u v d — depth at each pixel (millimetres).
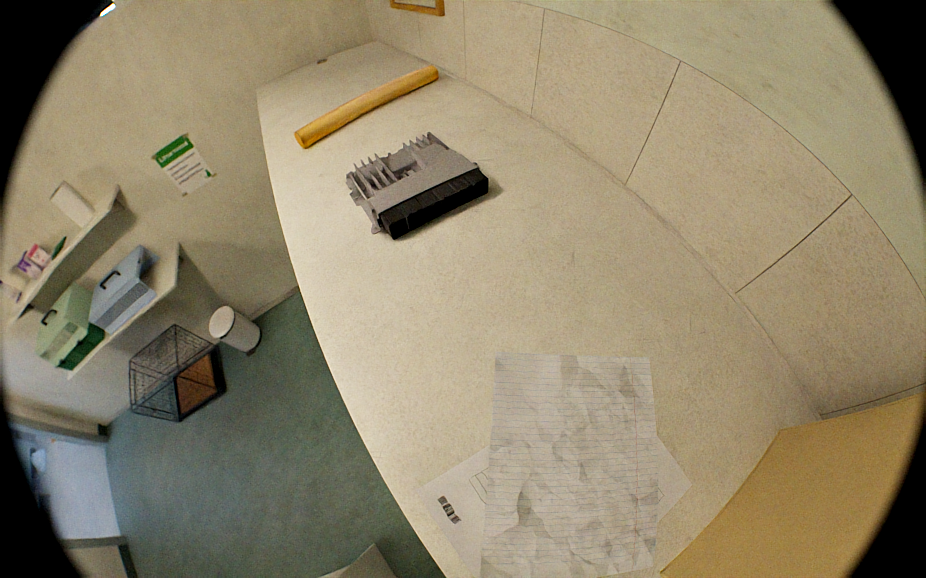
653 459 291
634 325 375
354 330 382
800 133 192
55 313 699
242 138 1112
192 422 1672
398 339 375
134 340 1381
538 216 468
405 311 394
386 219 419
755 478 243
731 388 322
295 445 1651
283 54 925
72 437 1092
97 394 1323
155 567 1039
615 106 427
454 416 330
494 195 493
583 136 535
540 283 409
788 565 103
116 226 896
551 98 542
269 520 1398
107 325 919
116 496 1252
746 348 348
